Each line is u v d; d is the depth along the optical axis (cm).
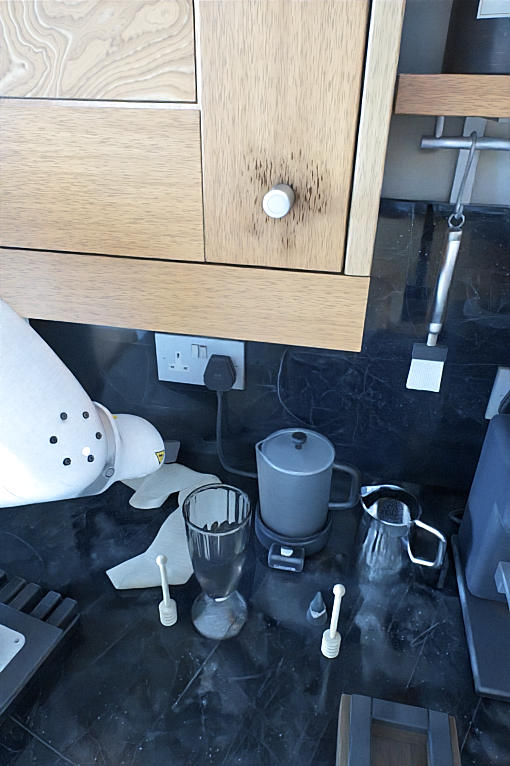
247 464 91.4
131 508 81.4
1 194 42.9
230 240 40.9
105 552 73.8
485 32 44.1
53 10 36.3
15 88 39.3
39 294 46.8
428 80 42.2
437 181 66.9
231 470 88.9
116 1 35.3
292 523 70.9
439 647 62.1
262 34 33.9
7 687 52.6
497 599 64.5
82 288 45.6
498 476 58.5
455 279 70.4
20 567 71.2
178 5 34.7
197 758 51.5
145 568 70.6
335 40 33.2
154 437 45.0
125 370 88.5
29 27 37.1
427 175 66.8
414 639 63.0
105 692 56.9
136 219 41.6
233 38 34.3
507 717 55.3
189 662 60.0
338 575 71.0
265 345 80.9
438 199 67.9
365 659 60.7
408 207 67.2
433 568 72.3
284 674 59.0
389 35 32.6
